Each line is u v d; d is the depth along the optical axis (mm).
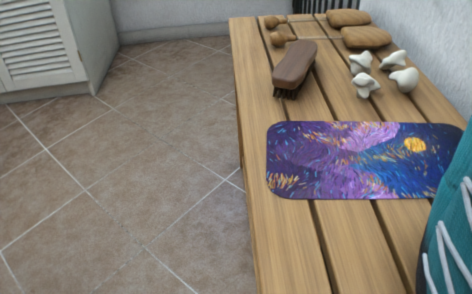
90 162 1120
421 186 373
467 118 489
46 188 1032
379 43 614
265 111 493
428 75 588
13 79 1316
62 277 796
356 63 532
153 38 1827
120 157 1134
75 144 1195
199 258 842
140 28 1791
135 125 1266
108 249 863
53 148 1182
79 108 1373
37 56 1265
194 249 862
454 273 179
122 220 935
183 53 1708
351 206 359
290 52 548
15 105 1424
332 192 373
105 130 1251
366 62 527
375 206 365
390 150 421
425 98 510
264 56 623
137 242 880
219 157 1120
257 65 598
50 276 797
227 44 1767
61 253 850
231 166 1087
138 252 856
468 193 170
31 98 1443
